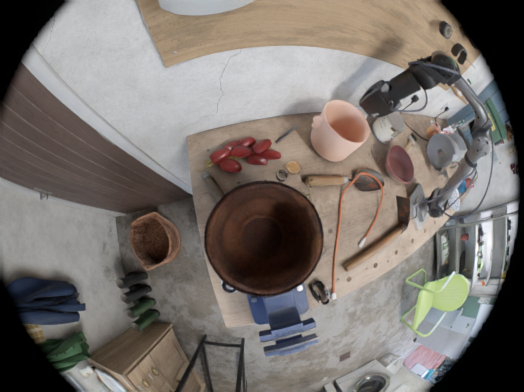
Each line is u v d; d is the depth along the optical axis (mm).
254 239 462
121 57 186
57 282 384
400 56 243
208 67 308
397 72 332
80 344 282
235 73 347
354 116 431
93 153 425
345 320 1139
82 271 713
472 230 682
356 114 419
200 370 990
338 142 400
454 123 537
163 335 919
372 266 446
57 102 161
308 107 544
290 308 359
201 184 509
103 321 666
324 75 387
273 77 383
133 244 1130
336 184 509
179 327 1133
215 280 446
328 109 443
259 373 998
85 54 121
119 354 473
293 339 321
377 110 362
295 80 403
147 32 164
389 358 876
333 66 350
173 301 1200
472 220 701
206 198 500
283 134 536
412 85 219
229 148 499
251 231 468
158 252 1296
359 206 493
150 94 323
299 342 294
